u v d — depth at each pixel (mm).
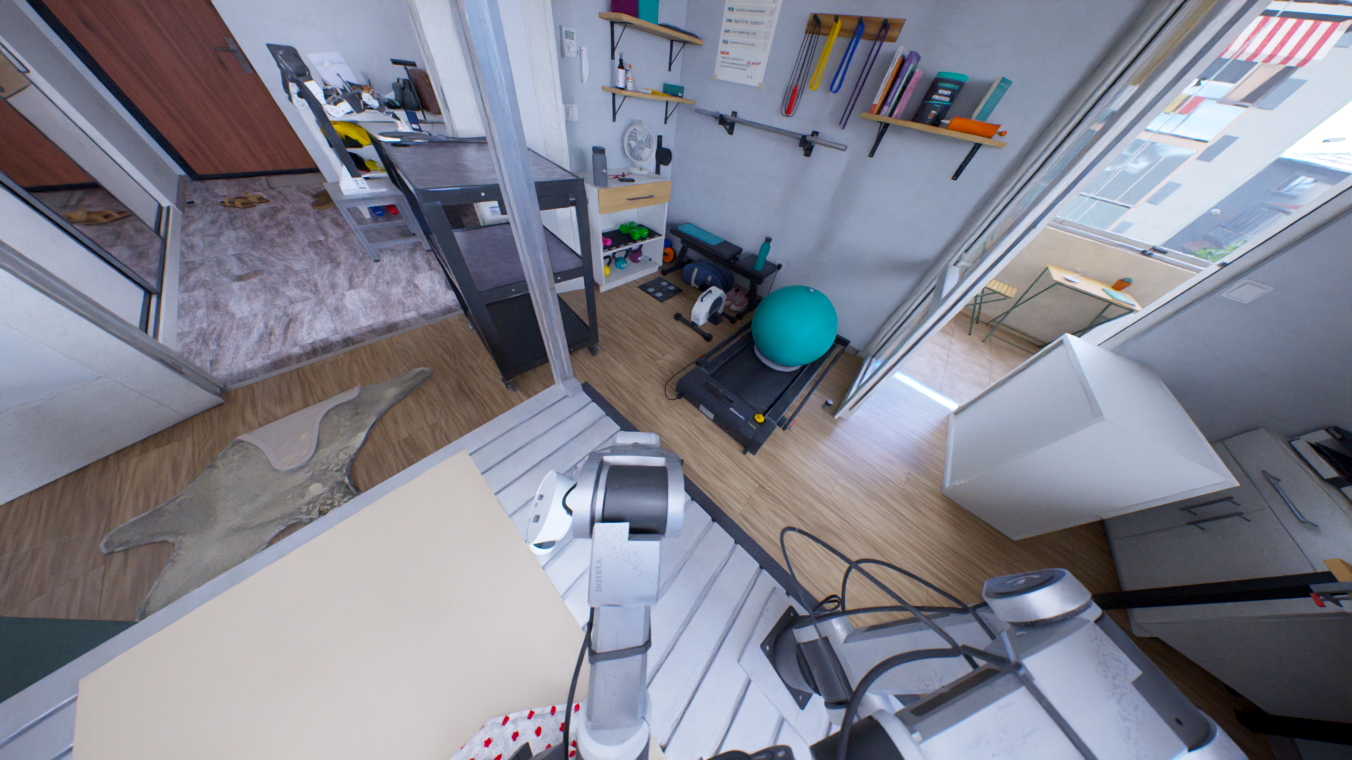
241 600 429
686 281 2725
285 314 1776
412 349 1724
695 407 1719
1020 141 1307
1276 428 1194
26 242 1178
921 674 287
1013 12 1165
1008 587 223
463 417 1465
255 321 1705
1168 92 688
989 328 2994
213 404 1311
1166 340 1287
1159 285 2259
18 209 1226
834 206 1930
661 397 1735
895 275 1881
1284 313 1071
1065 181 839
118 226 1662
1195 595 968
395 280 2159
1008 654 171
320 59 2267
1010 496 1334
